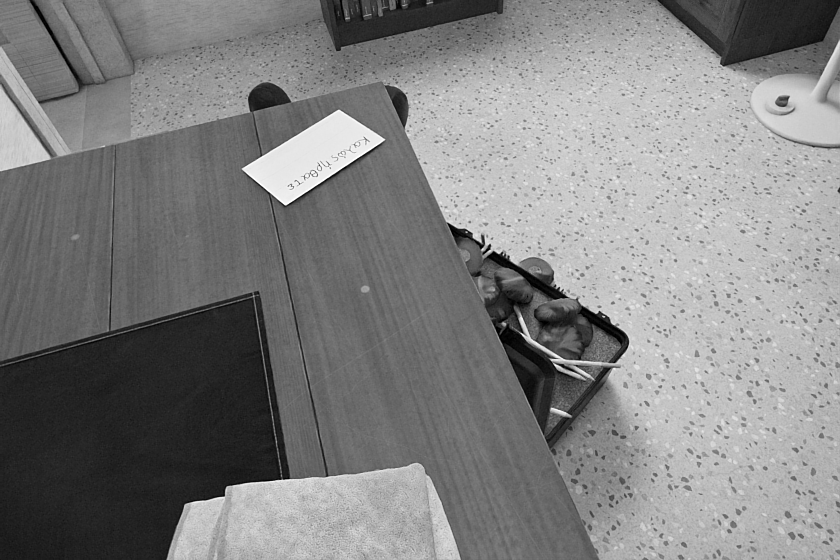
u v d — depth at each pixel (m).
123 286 0.532
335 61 2.093
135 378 0.469
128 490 0.414
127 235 0.571
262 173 0.608
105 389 0.465
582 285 1.430
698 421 1.205
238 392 0.454
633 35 2.055
